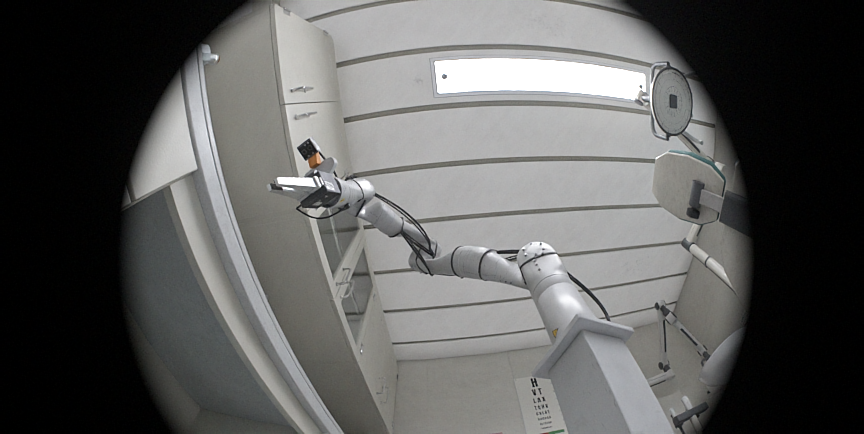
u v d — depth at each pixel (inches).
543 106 53.63
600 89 50.02
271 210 35.83
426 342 84.73
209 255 12.45
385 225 33.84
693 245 46.03
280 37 25.70
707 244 64.12
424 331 81.93
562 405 15.03
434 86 51.72
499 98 53.12
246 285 14.65
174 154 8.98
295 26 28.87
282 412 17.53
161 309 15.42
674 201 22.58
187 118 9.61
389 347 76.94
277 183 17.78
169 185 9.48
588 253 71.33
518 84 50.79
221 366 18.03
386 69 50.02
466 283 74.25
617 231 67.45
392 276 73.01
